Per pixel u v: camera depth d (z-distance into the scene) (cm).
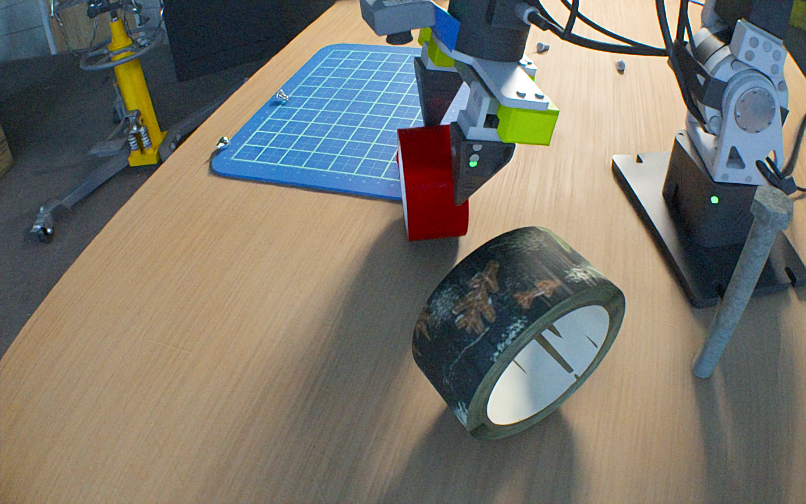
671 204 43.6
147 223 48.5
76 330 39.6
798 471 26.0
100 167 199.4
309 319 39.3
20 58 360.1
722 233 39.4
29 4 320.7
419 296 40.2
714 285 38.0
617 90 60.8
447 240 44.2
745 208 37.9
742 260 26.7
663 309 37.5
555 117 30.8
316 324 38.9
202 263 44.2
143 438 32.6
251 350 37.6
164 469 31.0
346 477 30.5
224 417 33.8
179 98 256.6
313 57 70.6
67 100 276.4
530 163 51.0
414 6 31.2
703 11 35.0
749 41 29.3
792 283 37.4
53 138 244.6
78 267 44.9
